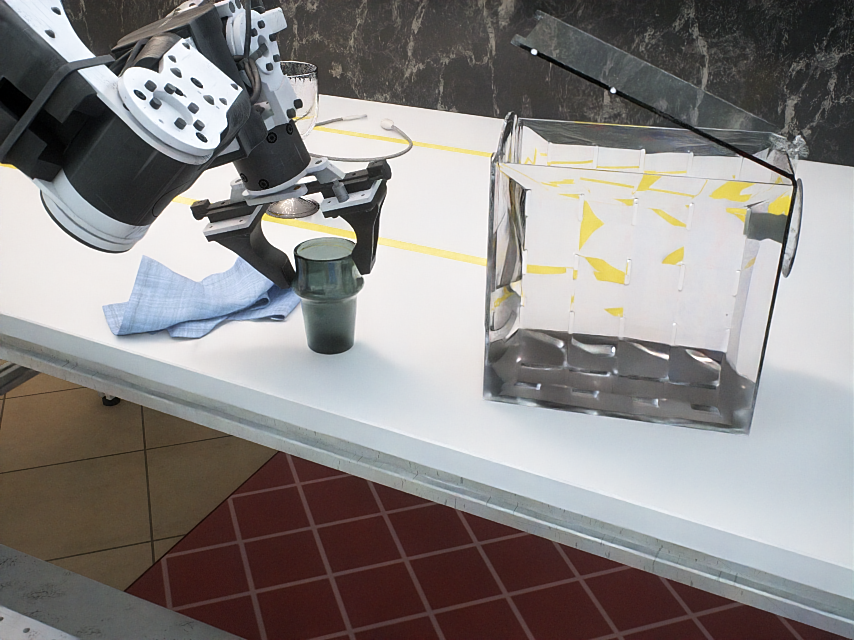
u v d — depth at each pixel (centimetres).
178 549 173.0
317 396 73.9
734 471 65.2
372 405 72.8
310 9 154.6
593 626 156.2
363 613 158.8
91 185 47.0
